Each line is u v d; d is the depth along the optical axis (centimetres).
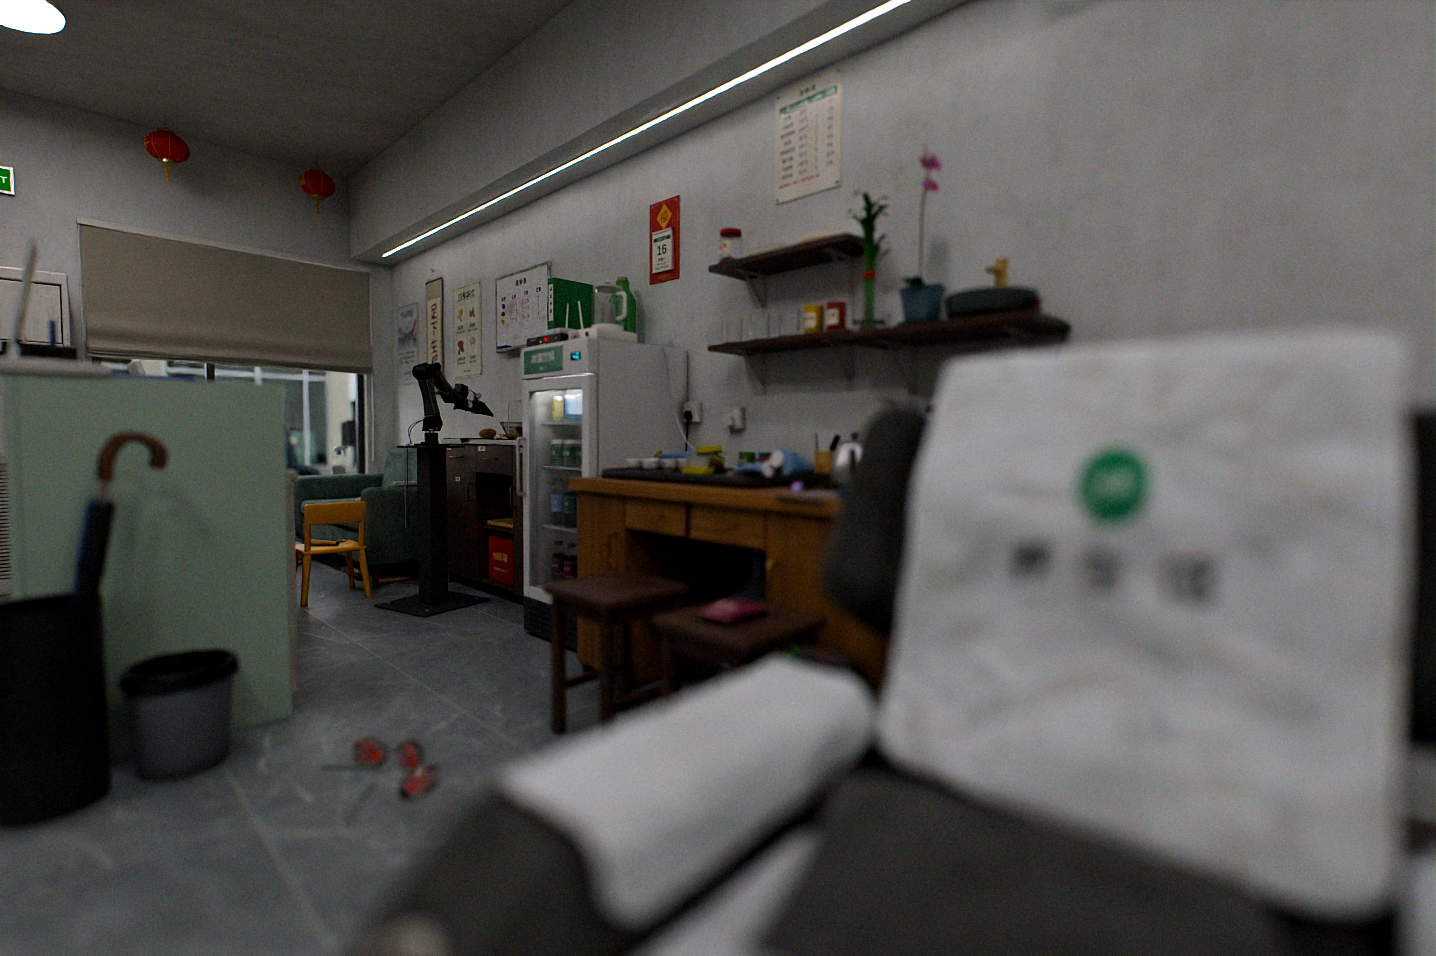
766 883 70.5
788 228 251.5
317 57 338.3
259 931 117.2
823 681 94.6
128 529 176.9
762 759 75.5
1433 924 52.1
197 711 169.2
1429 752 67.7
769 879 71.2
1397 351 73.7
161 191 421.3
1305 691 67.8
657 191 302.3
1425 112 137.1
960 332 186.8
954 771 82.0
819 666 99.6
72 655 151.6
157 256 418.6
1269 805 65.6
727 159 272.0
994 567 89.9
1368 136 143.0
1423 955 51.8
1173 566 77.3
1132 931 51.7
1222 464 76.9
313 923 119.2
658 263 300.8
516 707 214.4
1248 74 156.6
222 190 443.5
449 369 455.8
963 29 203.1
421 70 349.7
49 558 166.5
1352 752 64.5
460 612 328.7
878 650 157.8
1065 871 57.9
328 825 149.0
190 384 185.1
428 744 188.4
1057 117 185.5
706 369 284.0
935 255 211.4
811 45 223.0
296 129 418.5
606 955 59.9
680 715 83.2
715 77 244.8
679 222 292.7
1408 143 138.9
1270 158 154.3
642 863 60.7
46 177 384.7
